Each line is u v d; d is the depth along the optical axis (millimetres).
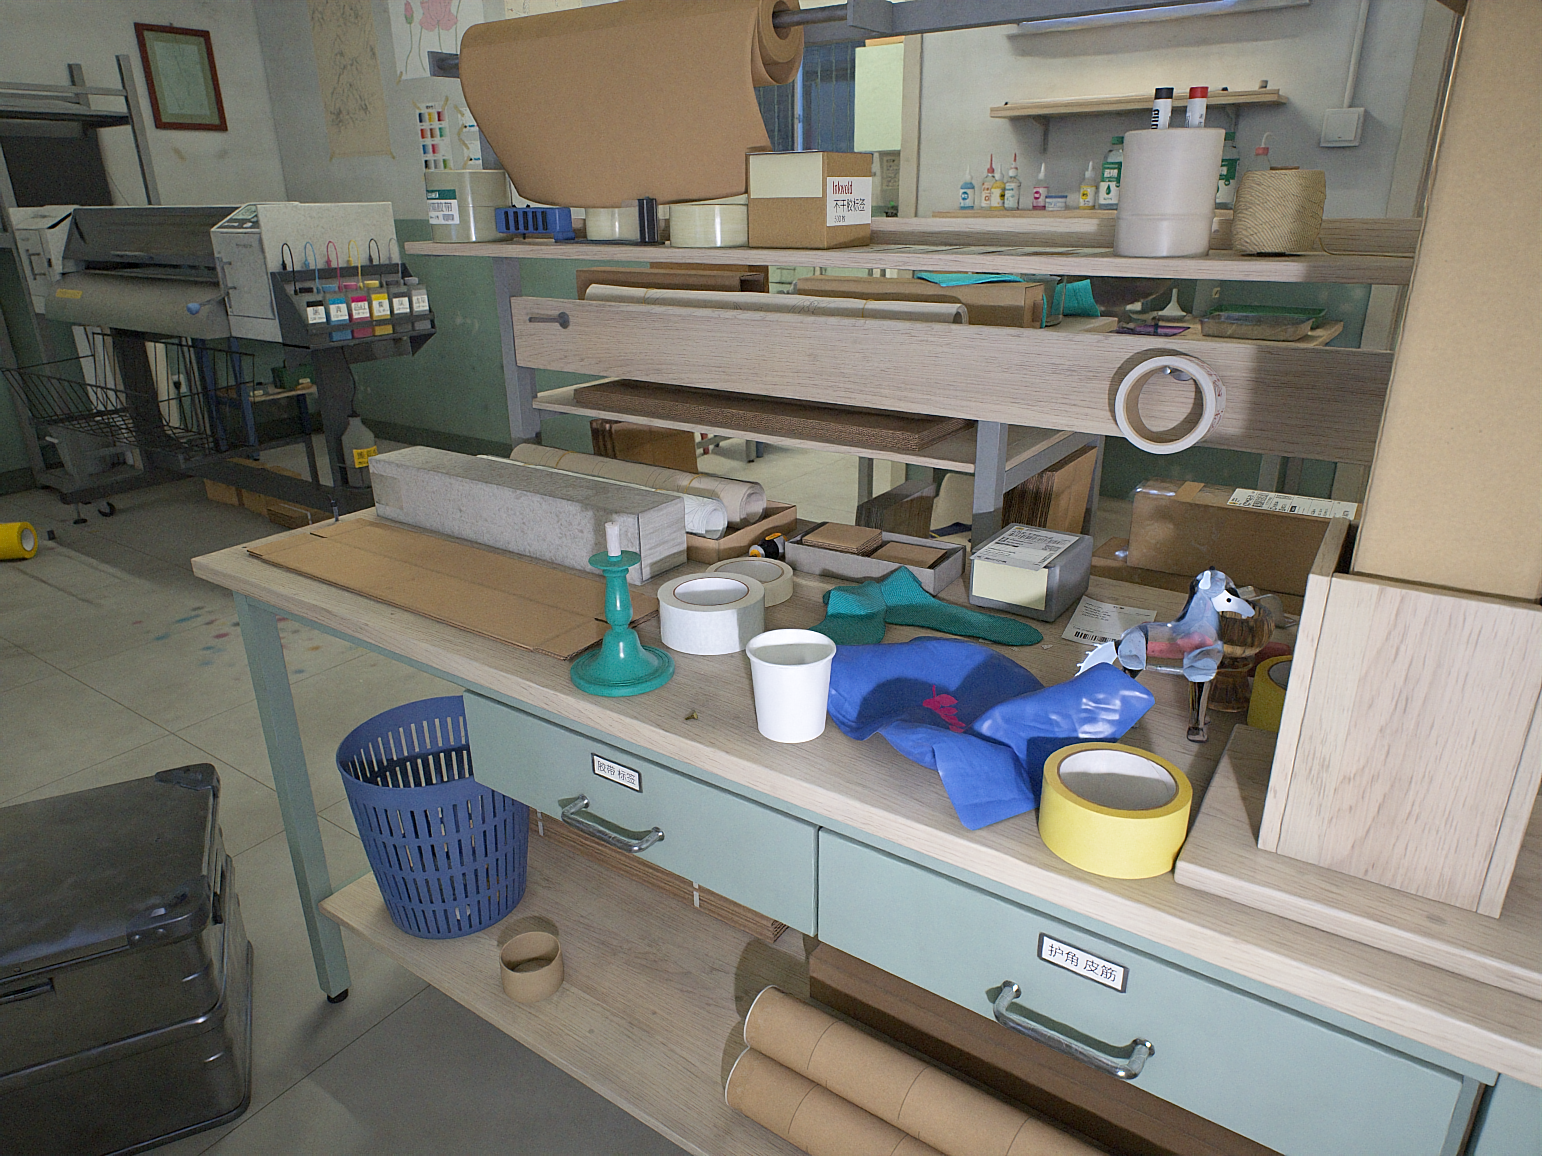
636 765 958
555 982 1331
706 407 1545
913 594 1132
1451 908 623
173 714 2493
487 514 1333
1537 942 594
